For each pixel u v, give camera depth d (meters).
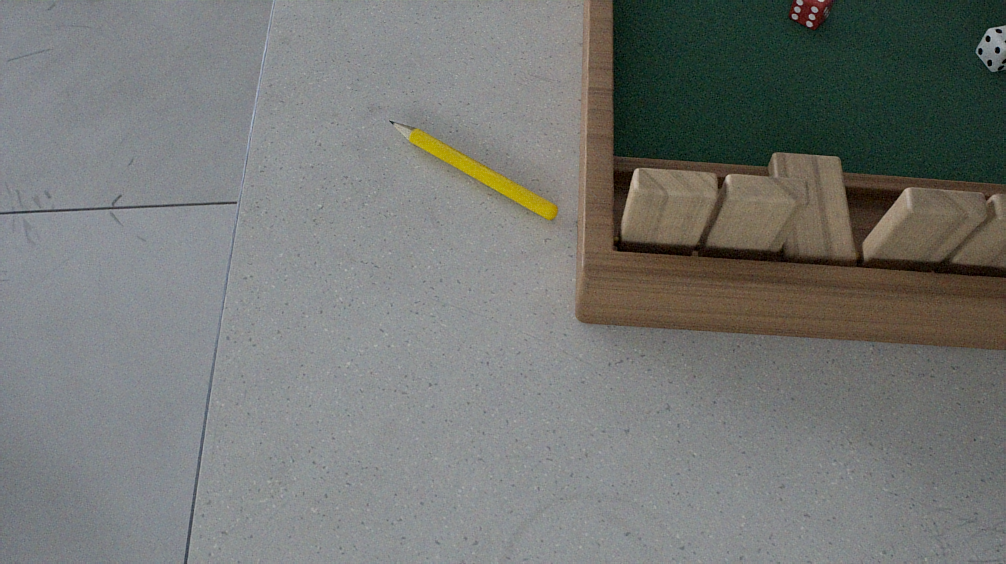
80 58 1.464
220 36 1.490
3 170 1.331
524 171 0.373
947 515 0.293
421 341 0.330
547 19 0.425
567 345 0.329
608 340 0.330
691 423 0.312
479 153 0.379
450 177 0.372
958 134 0.375
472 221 0.359
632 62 0.397
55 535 1.026
